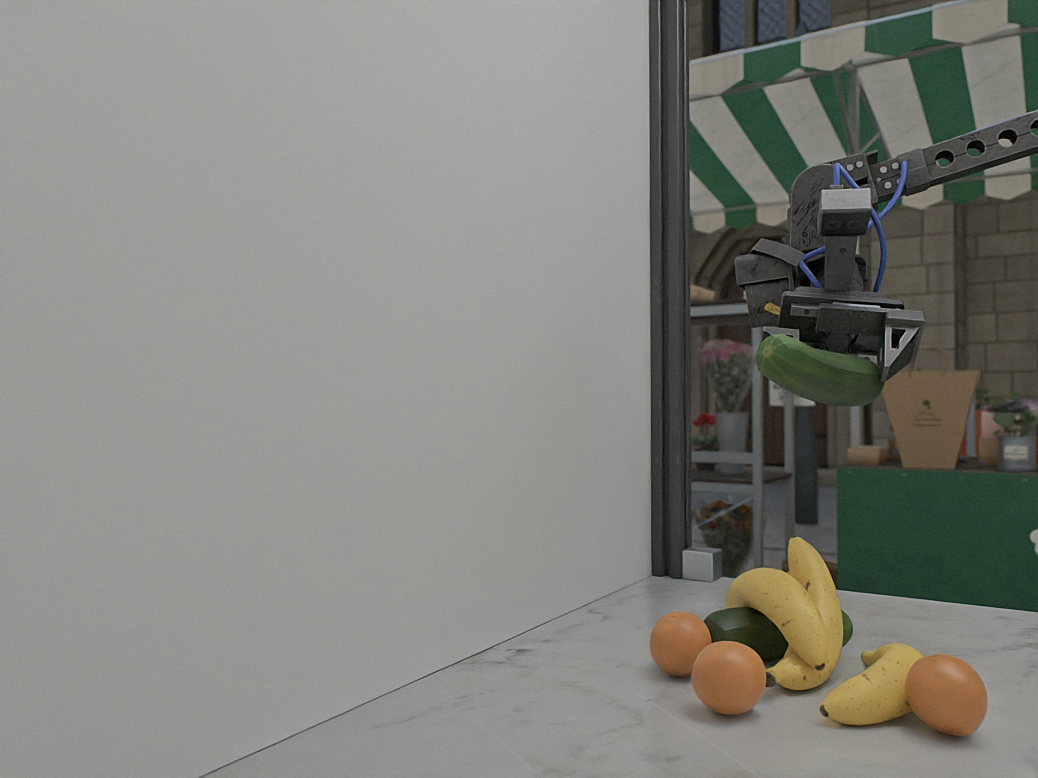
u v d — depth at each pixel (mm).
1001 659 732
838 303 775
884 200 852
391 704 626
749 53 2591
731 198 4414
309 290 584
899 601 941
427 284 695
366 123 635
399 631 662
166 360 489
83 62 449
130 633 468
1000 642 783
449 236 722
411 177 679
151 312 481
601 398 964
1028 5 2200
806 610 658
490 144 776
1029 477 2458
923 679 561
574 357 910
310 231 585
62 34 439
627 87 1032
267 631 550
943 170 810
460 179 736
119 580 463
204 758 509
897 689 586
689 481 1087
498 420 783
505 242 796
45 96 431
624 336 1018
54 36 436
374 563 638
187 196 502
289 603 566
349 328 617
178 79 497
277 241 560
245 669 535
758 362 698
